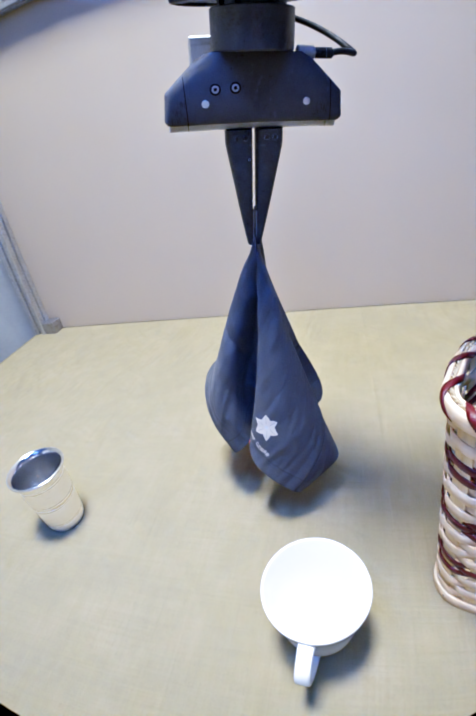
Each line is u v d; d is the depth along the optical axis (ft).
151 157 2.645
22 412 2.406
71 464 1.896
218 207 2.745
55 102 2.546
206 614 1.157
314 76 0.858
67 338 3.370
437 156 2.289
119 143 2.631
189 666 1.020
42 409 2.399
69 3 2.168
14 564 1.406
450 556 0.970
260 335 1.181
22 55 2.395
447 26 1.895
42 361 3.037
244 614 1.140
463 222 2.462
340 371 2.220
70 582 1.315
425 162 2.324
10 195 3.002
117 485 1.723
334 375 2.195
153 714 0.905
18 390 2.676
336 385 2.109
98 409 2.297
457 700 0.797
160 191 2.764
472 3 1.781
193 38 0.948
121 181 2.777
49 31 2.285
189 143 2.549
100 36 2.267
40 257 3.265
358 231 2.641
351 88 2.191
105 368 2.746
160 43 2.242
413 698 0.840
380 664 0.942
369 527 1.336
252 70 0.831
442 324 2.486
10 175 2.907
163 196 2.779
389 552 1.237
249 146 0.957
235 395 1.359
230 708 0.904
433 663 0.910
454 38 1.922
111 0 2.134
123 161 2.695
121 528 1.508
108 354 2.940
